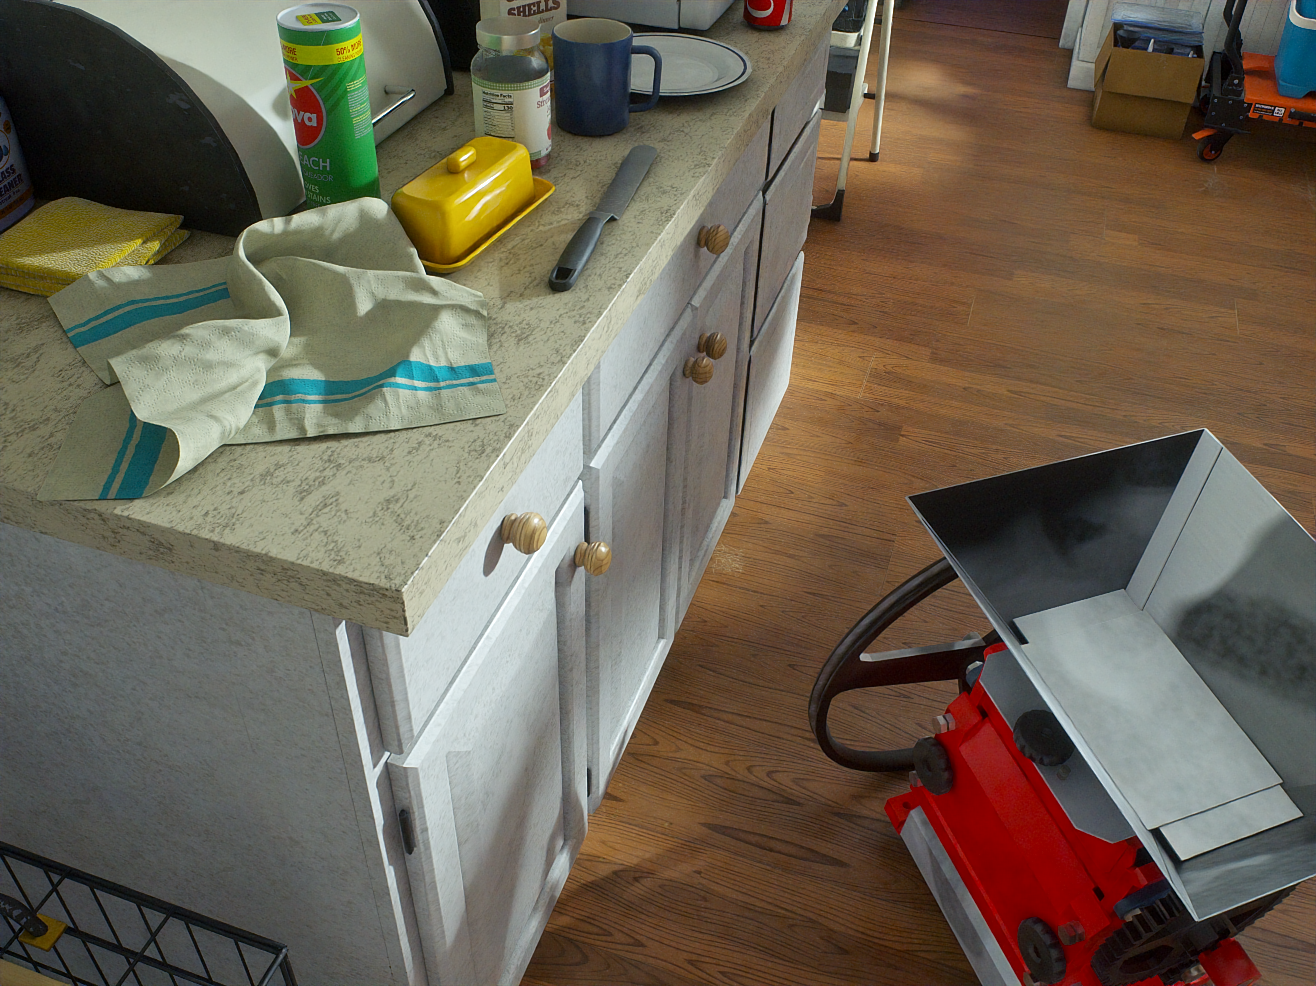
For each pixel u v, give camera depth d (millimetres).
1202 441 1358
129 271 941
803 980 1482
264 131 1018
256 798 919
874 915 1555
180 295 946
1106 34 3818
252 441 804
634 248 1037
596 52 1161
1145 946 1164
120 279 930
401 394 843
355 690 798
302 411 829
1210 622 1297
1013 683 1261
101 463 780
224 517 744
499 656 1004
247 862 993
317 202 1028
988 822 1382
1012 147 3534
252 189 997
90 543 772
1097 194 3300
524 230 1056
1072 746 1183
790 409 2442
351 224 949
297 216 905
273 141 1027
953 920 1509
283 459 792
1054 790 1172
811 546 2116
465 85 1322
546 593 1113
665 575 1609
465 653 924
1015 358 2623
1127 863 1182
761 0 1472
